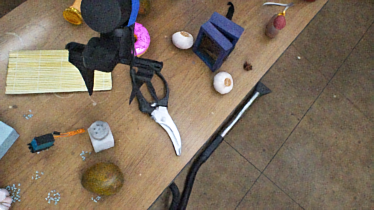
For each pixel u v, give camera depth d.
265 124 1.732
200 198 1.539
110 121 0.831
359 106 1.878
